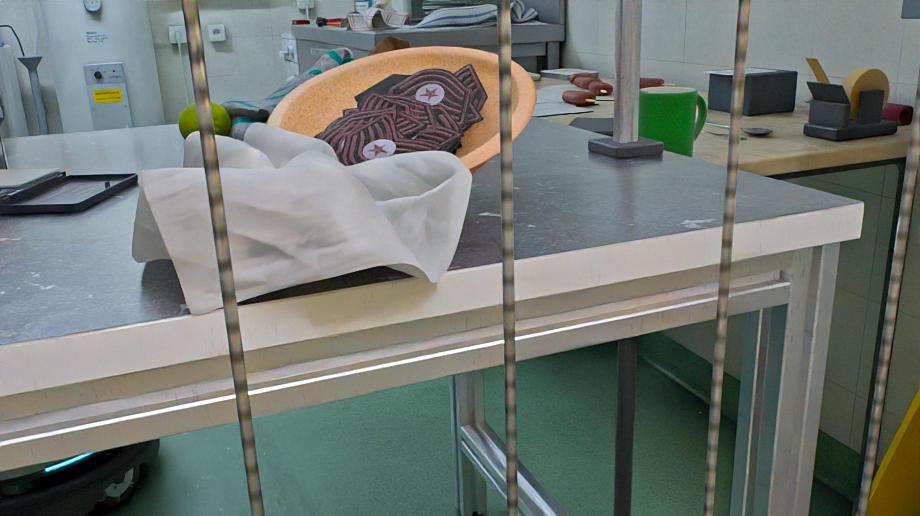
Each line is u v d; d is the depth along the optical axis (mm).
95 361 446
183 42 4248
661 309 605
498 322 552
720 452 1784
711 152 1158
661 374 2156
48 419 466
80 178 817
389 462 1791
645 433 1872
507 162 276
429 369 542
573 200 681
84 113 3794
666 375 2148
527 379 2155
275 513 1626
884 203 1439
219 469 1787
